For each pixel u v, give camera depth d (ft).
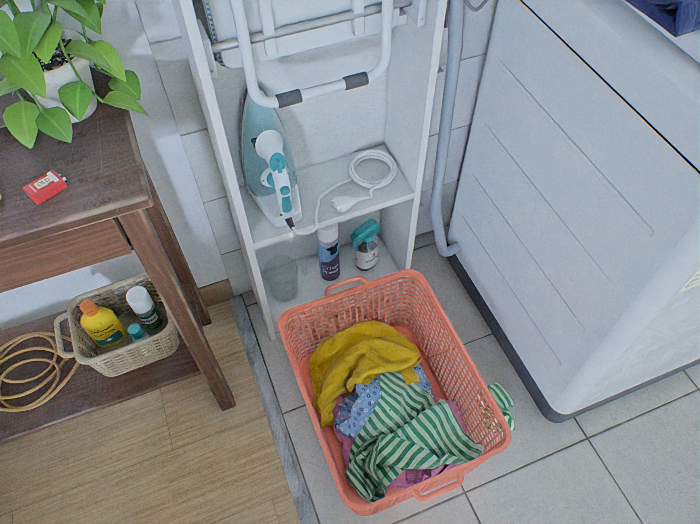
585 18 2.655
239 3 2.623
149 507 4.199
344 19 2.961
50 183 2.430
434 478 3.596
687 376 4.726
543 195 3.447
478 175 4.159
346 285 4.946
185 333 3.514
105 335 4.010
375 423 4.150
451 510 4.158
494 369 4.787
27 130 2.607
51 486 4.295
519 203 3.740
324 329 4.670
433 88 3.328
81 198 2.455
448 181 5.101
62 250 2.550
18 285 2.615
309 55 3.479
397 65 3.623
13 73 2.281
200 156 3.813
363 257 4.837
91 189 2.485
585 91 2.813
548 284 3.705
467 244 4.729
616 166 2.773
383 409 4.173
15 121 2.591
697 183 2.354
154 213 3.777
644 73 2.429
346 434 4.279
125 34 3.010
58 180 2.441
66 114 2.519
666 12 2.264
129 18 2.953
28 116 2.596
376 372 4.318
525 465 4.333
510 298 4.296
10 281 2.577
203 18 3.047
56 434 4.522
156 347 3.927
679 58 2.349
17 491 4.278
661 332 3.315
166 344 3.966
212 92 2.786
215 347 4.941
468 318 5.069
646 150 2.560
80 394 3.957
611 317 3.190
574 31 2.745
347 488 4.244
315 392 4.674
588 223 3.120
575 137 2.995
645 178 2.619
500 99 3.562
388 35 3.058
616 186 2.818
